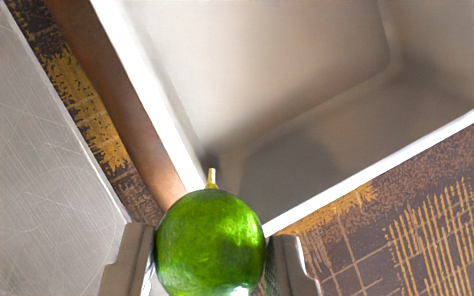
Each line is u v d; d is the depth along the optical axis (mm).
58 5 592
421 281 1554
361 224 1406
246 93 686
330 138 682
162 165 688
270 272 199
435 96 684
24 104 314
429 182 1436
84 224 352
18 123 317
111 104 650
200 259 182
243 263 186
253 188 650
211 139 691
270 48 676
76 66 1033
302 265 191
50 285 358
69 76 1035
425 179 1427
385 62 740
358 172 617
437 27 653
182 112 664
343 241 1405
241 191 653
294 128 719
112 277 170
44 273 354
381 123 674
